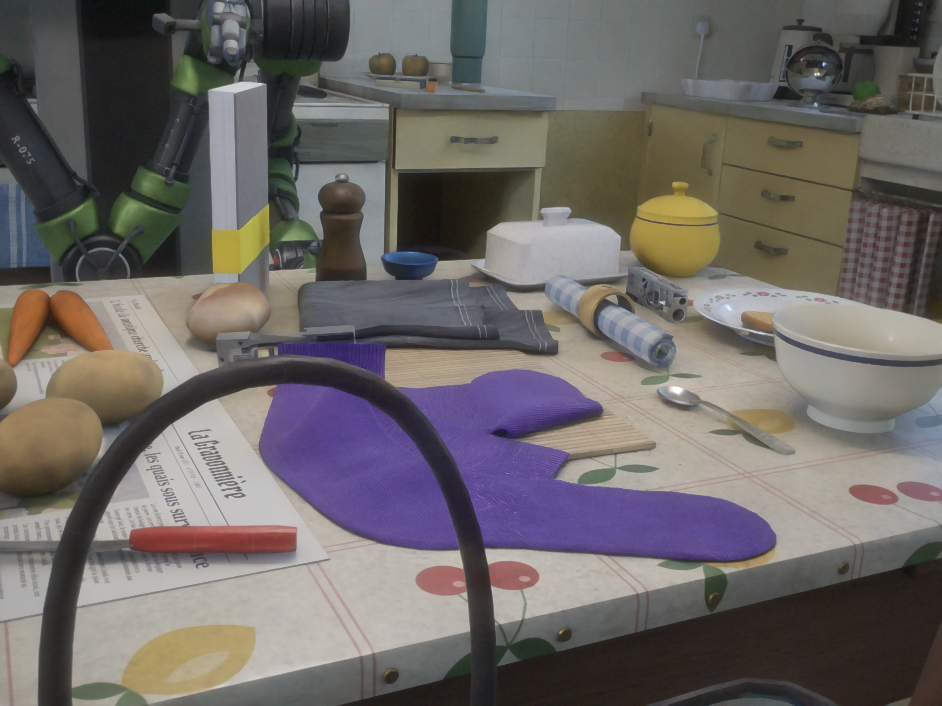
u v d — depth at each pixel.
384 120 2.250
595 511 0.609
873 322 0.828
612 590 0.529
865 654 0.706
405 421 0.359
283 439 0.678
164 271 1.591
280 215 1.587
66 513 0.580
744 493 0.650
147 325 0.935
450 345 0.893
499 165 2.421
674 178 3.126
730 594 0.557
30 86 2.044
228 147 0.915
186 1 1.490
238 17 1.183
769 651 0.661
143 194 1.383
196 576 0.521
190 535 0.533
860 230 2.441
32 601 0.492
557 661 0.584
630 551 0.564
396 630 0.485
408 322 0.956
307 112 2.173
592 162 3.203
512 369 0.842
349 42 2.767
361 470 0.640
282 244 1.479
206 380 0.328
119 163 1.521
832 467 0.697
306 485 0.624
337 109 2.199
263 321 0.910
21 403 0.737
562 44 3.041
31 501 0.592
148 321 0.948
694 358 0.921
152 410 0.326
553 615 0.509
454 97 2.291
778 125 2.702
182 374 0.812
